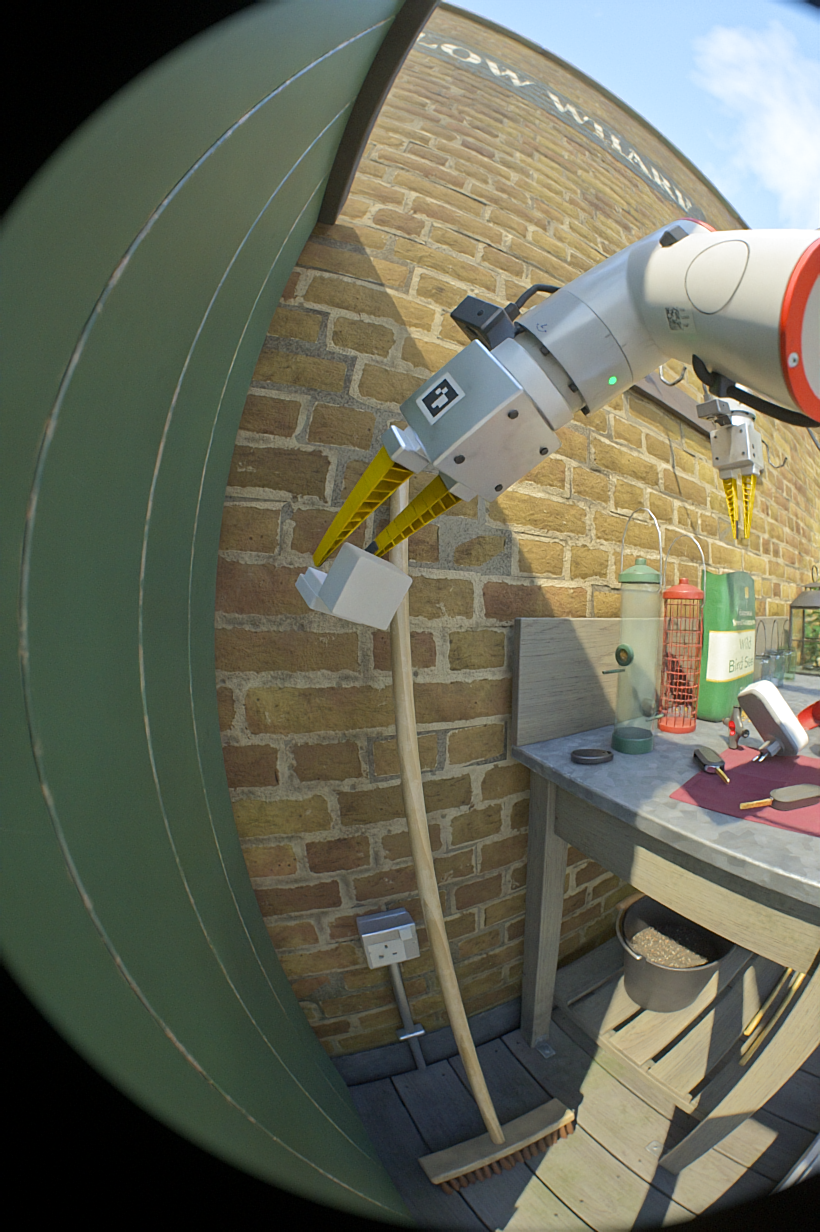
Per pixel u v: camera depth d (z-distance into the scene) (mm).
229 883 236
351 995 386
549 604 638
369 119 213
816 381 105
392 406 487
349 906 419
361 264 439
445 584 532
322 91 104
